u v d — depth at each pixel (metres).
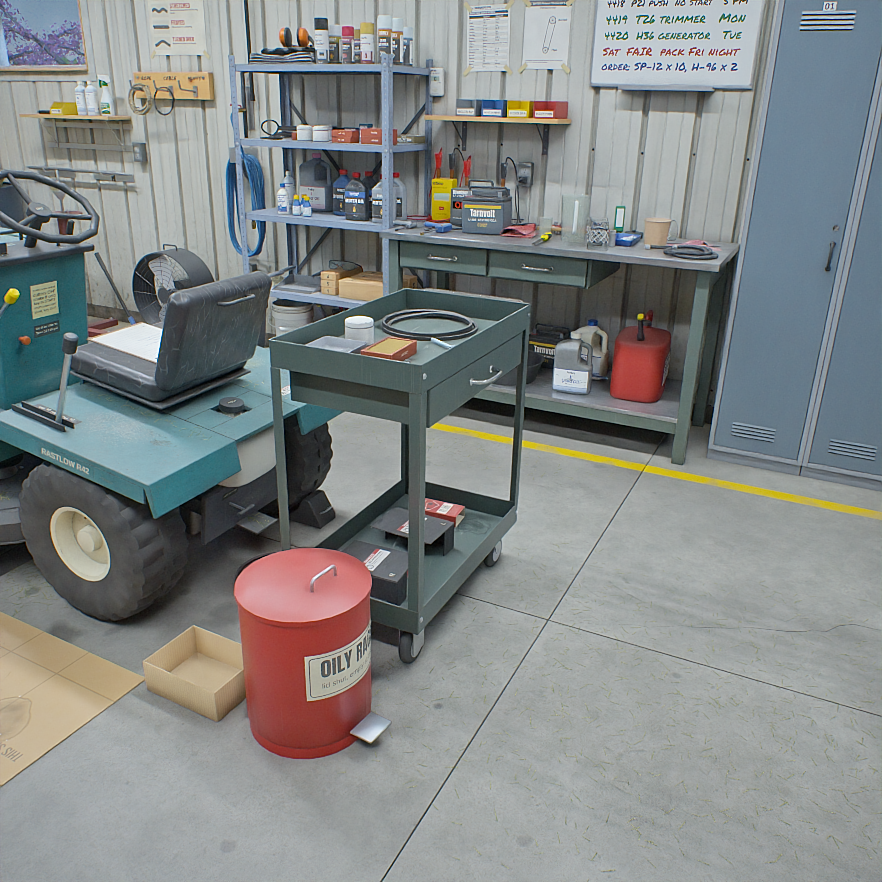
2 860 1.581
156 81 4.594
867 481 3.239
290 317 4.365
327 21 3.693
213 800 1.733
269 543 2.749
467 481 3.237
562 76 3.647
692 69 3.391
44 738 1.883
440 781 1.796
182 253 4.771
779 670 2.179
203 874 1.565
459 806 1.733
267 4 4.169
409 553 1.988
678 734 1.947
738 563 2.693
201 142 4.647
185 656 2.156
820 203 2.971
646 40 3.431
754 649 2.262
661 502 3.100
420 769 1.828
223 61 4.402
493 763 1.849
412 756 1.864
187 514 2.472
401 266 3.722
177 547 2.223
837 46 2.783
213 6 4.313
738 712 2.023
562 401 3.582
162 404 2.279
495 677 2.129
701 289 3.146
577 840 1.658
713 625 2.365
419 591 2.023
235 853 1.611
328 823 1.684
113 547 2.134
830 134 2.882
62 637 2.244
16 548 2.640
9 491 2.502
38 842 1.622
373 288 4.032
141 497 1.997
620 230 3.683
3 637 2.231
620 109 3.585
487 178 3.966
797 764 1.864
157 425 2.254
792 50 2.846
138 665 2.141
